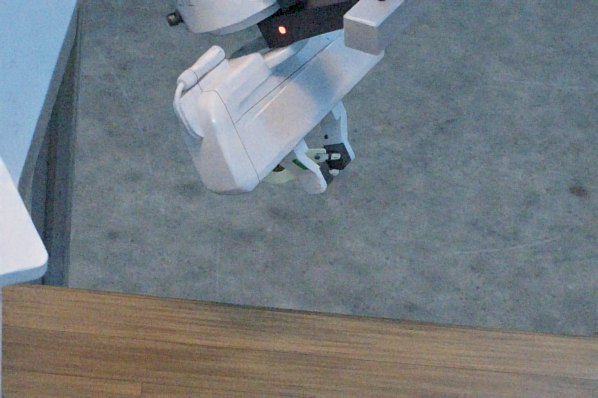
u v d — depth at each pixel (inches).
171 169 107.11
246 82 43.30
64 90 64.09
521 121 116.04
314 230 104.64
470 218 107.56
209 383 46.13
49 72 56.90
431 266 103.65
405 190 108.75
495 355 48.46
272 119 43.97
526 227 107.66
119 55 115.35
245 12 42.87
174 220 103.55
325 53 45.86
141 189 105.28
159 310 47.96
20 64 57.02
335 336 48.16
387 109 114.92
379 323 48.80
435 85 117.77
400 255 104.01
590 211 109.77
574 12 127.41
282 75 44.57
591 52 123.67
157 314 47.83
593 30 125.93
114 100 111.57
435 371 47.66
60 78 59.55
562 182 111.63
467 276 103.42
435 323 49.14
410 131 113.45
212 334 47.55
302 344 47.74
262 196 106.37
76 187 104.57
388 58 119.40
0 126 54.42
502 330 49.28
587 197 110.82
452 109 115.95
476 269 104.01
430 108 115.68
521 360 48.45
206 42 117.85
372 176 109.34
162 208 104.22
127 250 100.97
